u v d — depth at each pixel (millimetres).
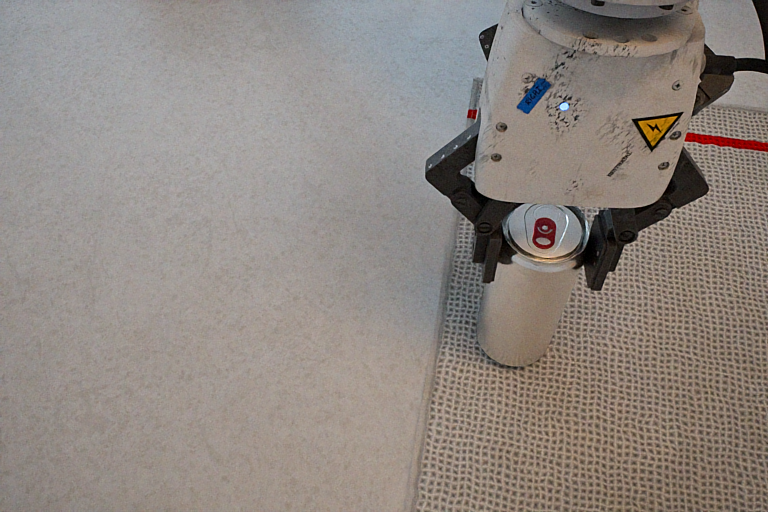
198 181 626
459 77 700
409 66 711
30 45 740
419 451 477
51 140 658
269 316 544
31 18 767
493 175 345
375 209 604
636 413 490
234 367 519
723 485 460
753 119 655
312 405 500
